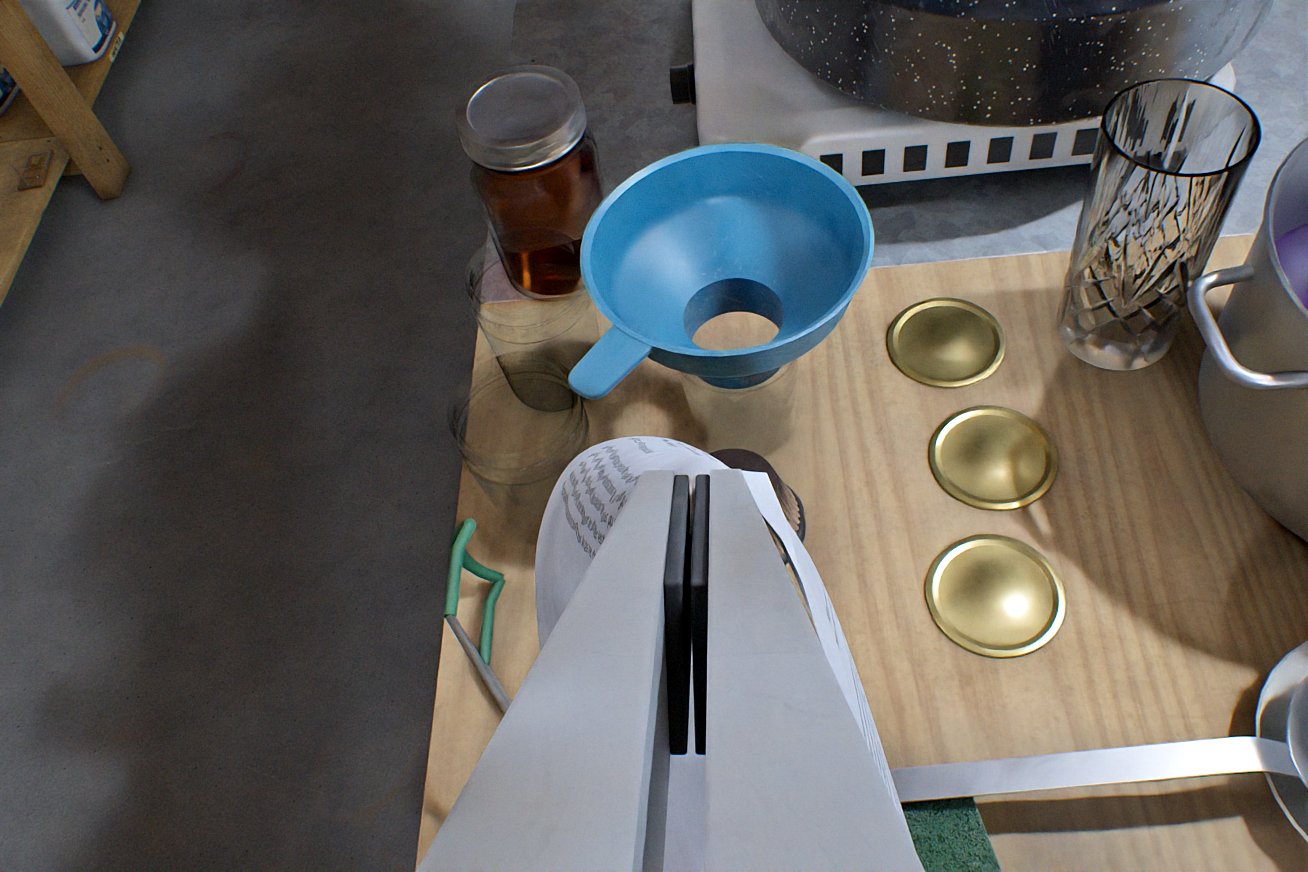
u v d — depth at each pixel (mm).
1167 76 598
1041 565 553
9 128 2121
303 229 2049
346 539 1637
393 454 1719
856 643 542
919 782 466
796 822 78
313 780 1426
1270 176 691
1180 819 478
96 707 1522
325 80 2314
